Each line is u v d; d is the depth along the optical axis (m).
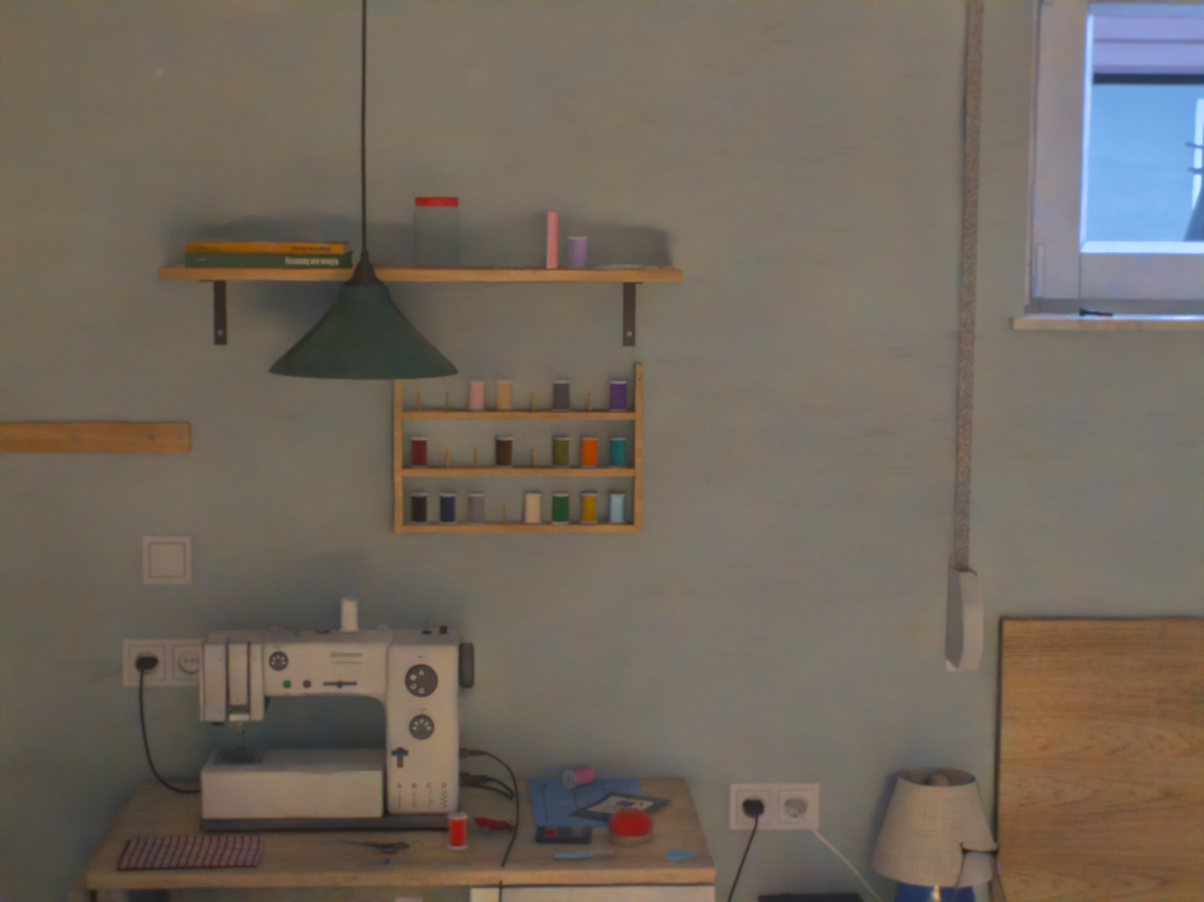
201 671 3.361
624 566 3.654
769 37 3.564
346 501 3.616
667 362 3.617
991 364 3.647
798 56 3.570
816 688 3.696
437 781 3.381
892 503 3.666
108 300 3.556
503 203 3.572
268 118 3.536
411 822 3.370
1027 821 3.701
